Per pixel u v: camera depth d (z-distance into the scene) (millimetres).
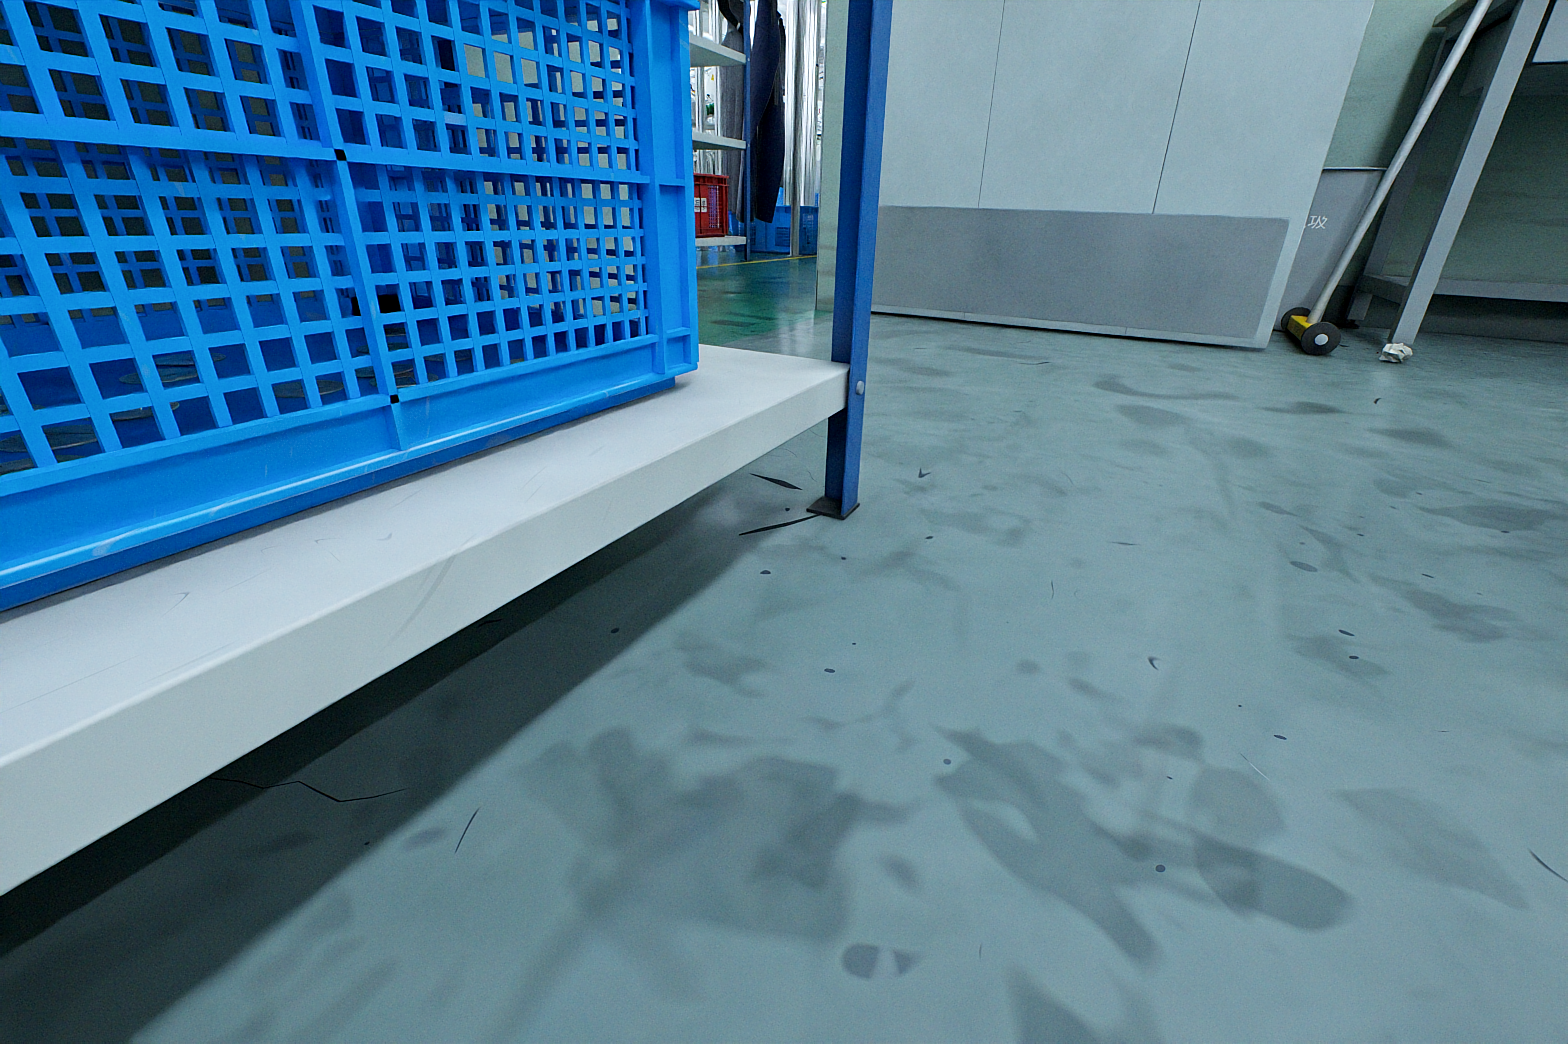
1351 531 653
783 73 6284
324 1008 243
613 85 951
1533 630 500
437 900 281
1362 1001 256
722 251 4292
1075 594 527
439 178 548
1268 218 1454
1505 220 1808
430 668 419
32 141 483
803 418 528
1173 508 691
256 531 274
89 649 201
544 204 364
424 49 291
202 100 560
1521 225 1799
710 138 3120
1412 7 1744
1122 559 584
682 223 464
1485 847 322
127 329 224
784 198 5568
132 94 446
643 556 561
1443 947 277
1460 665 457
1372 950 275
